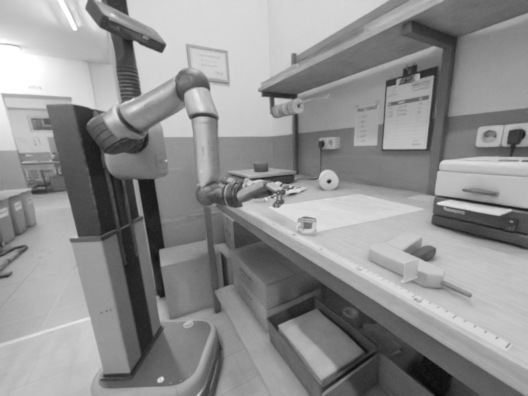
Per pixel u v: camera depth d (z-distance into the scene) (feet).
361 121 4.086
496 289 1.119
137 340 3.228
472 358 0.857
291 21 5.332
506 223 1.548
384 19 3.483
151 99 2.044
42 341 4.746
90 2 2.150
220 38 5.660
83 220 2.623
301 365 2.992
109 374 3.039
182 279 5.167
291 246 1.863
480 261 1.382
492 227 1.642
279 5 5.631
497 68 2.506
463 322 0.921
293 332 3.556
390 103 3.497
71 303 5.918
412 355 3.501
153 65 5.091
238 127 6.270
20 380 3.940
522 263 1.345
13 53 13.837
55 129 2.402
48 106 2.352
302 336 3.477
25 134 32.388
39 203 18.089
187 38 5.318
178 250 5.649
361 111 4.056
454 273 1.266
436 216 1.952
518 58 2.363
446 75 2.794
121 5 4.617
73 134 2.415
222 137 6.106
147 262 3.531
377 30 2.550
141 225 3.410
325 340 3.395
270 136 6.787
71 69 15.192
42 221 13.219
